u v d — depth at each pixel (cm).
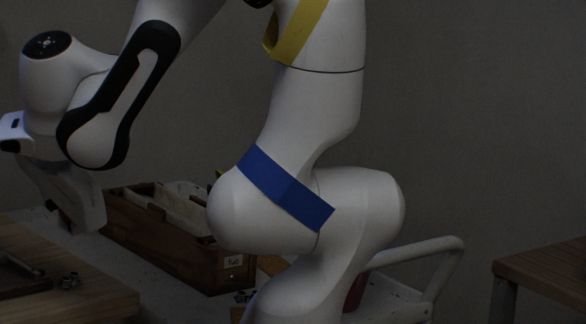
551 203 313.9
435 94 332.8
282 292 213.9
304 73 203.1
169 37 217.1
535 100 313.4
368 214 210.5
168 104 336.2
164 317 266.6
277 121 206.6
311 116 204.3
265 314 214.2
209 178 349.1
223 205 207.0
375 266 260.7
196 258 283.0
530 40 312.3
